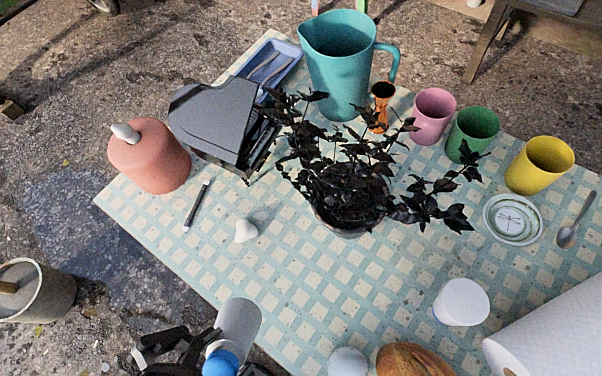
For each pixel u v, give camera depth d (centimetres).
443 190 43.6
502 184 64.3
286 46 83.8
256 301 59.3
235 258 63.2
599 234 58.4
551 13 118.4
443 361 47.6
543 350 41.7
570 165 55.0
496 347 45.8
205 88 57.9
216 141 58.2
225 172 71.8
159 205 69.8
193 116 59.3
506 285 56.3
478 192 64.1
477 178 39.0
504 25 167.6
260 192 68.8
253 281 60.9
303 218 65.3
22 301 119.8
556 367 40.3
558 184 63.2
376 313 56.5
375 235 62.4
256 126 62.9
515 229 59.4
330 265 60.8
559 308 45.7
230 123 56.9
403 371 46.2
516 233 59.1
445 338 53.8
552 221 60.2
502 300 55.4
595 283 47.1
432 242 60.8
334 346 54.9
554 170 59.8
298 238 63.6
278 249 63.1
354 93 66.3
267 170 70.9
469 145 60.5
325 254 61.8
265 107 48.4
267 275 61.1
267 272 61.4
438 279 57.9
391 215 41.0
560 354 41.0
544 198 62.2
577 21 115.5
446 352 52.9
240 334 41.3
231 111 56.6
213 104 57.7
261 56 84.9
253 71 81.4
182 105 59.9
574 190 62.3
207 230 66.3
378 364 49.5
